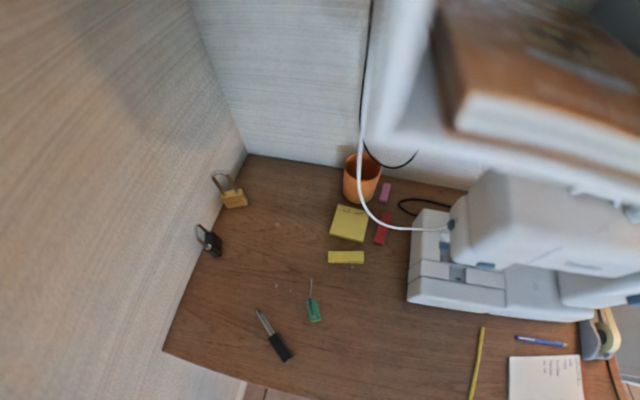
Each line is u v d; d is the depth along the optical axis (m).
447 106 0.134
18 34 0.145
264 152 0.652
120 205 0.303
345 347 0.432
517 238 0.239
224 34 0.376
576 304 0.343
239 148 0.616
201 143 0.460
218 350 0.426
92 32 0.205
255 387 0.977
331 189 0.605
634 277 0.238
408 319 0.454
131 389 0.342
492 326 0.440
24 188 0.177
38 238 0.196
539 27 0.150
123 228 0.314
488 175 0.288
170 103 0.357
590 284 0.310
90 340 0.266
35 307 0.194
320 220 0.563
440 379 0.398
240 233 0.547
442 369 0.407
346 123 0.503
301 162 0.648
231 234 0.546
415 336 0.438
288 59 0.400
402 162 0.570
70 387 0.231
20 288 0.179
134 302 0.349
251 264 0.511
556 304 0.377
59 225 0.220
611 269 0.242
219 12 0.342
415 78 0.151
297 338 0.440
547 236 0.234
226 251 0.526
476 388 0.385
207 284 0.489
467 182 0.577
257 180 0.620
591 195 0.258
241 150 0.629
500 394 0.375
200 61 0.399
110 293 0.301
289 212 0.573
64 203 0.223
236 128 0.580
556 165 0.116
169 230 0.414
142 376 0.371
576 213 0.245
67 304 0.234
